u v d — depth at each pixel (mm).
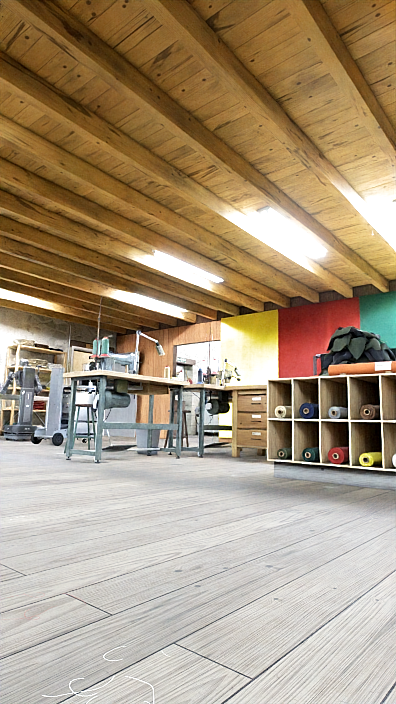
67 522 1622
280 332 8687
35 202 5179
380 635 806
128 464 3887
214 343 15345
